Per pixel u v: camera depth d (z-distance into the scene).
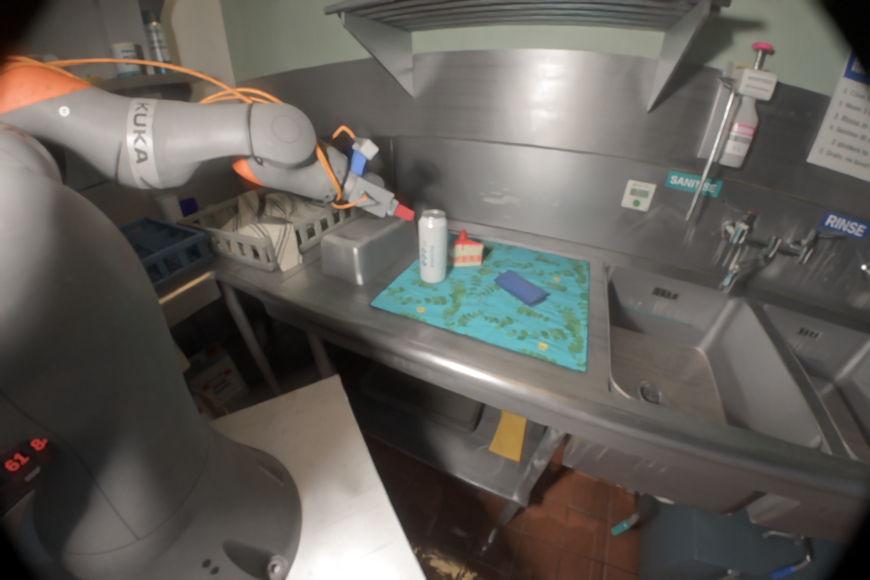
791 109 0.504
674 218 0.757
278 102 0.421
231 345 1.477
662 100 0.647
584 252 0.879
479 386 0.493
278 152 0.397
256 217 1.074
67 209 0.115
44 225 0.100
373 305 0.659
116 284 0.137
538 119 0.816
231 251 0.850
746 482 0.349
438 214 0.660
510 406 0.492
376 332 0.567
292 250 0.819
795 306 0.644
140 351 0.153
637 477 0.541
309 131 0.424
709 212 0.703
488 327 0.598
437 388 1.059
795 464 0.306
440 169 1.007
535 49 0.717
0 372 0.082
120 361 0.138
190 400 0.221
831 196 0.536
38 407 0.100
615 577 0.802
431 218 0.632
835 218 0.532
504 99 0.826
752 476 0.339
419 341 0.563
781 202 0.594
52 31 0.561
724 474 0.361
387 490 1.087
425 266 0.702
